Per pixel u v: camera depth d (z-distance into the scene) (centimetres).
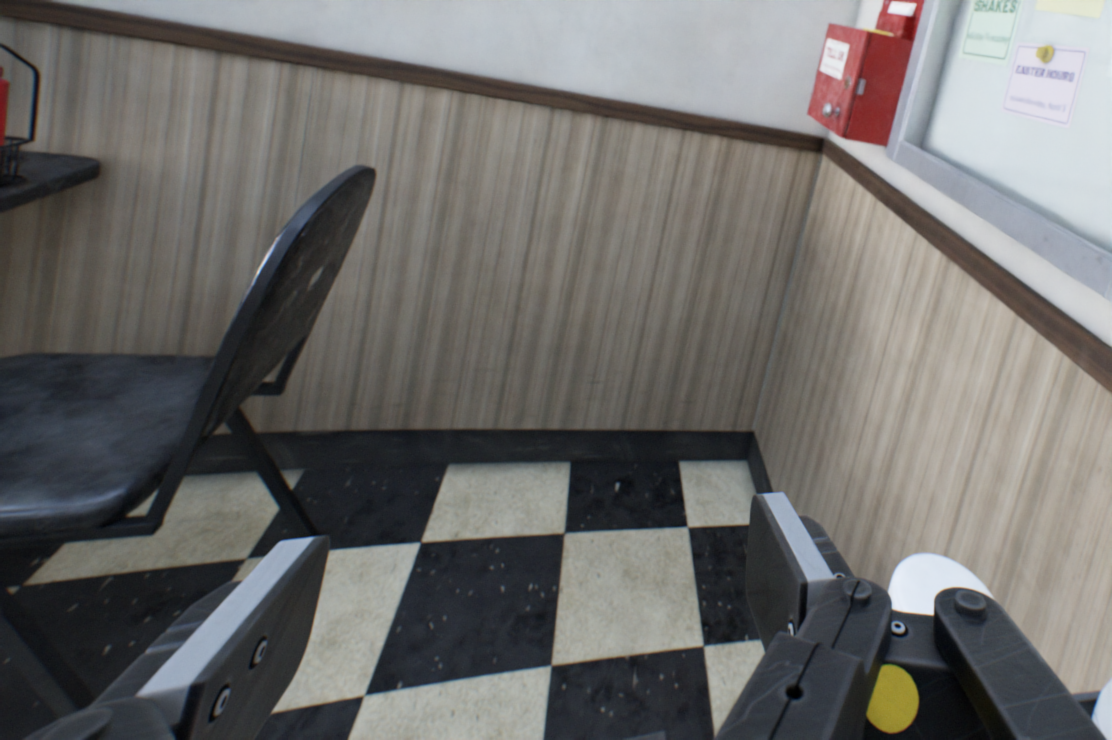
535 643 129.7
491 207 157.4
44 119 130.1
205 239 141.4
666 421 183.6
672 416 183.8
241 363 95.5
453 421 165.4
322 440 157.0
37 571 127.5
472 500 158.2
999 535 90.2
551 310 167.1
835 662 8.5
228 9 134.5
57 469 96.5
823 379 153.6
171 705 8.6
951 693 10.0
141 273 139.6
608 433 178.9
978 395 99.6
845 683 8.2
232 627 9.7
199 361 121.1
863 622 10.1
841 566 12.5
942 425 106.8
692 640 137.1
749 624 143.5
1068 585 78.2
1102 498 75.7
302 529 136.9
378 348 156.4
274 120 140.5
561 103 156.1
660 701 124.8
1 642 89.8
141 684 9.2
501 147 155.3
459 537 148.0
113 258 137.7
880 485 121.4
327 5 139.2
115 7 129.6
